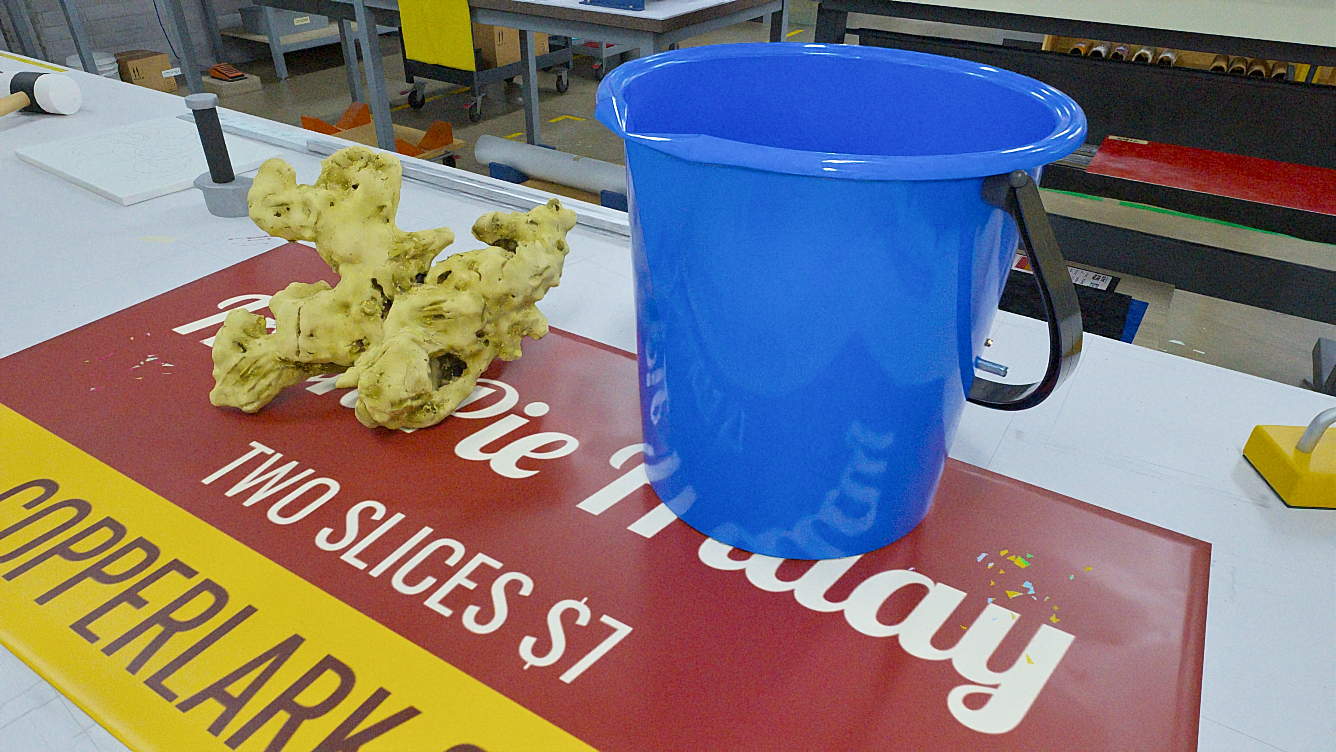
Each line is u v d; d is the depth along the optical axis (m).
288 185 0.654
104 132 1.228
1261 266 2.016
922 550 0.545
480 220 0.663
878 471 0.496
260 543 0.541
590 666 0.465
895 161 0.369
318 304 0.643
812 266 0.414
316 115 4.388
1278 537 0.562
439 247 0.675
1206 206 2.175
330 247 0.650
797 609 0.501
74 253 0.906
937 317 0.440
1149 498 0.593
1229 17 1.706
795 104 0.603
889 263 0.411
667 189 0.427
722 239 0.425
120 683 0.449
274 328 0.775
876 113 0.593
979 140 0.545
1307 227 2.086
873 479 0.499
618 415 0.667
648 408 0.552
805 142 0.616
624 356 0.743
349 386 0.644
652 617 0.495
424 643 0.476
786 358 0.448
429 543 0.543
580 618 0.493
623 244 0.949
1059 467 0.621
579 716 0.438
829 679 0.460
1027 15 1.941
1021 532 0.561
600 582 0.517
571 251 0.931
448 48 2.588
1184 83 2.002
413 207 1.033
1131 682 0.461
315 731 0.428
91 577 0.513
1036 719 0.441
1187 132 2.060
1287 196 1.657
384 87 2.906
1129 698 0.453
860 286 0.418
